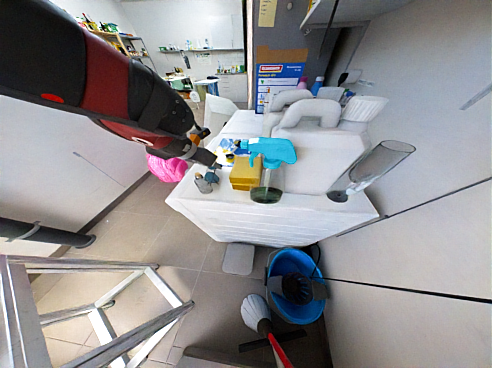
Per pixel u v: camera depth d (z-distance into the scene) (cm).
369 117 22.7
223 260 82.6
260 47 73.4
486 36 26.9
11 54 7.8
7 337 24.5
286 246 90.5
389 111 46.8
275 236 68.1
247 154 59.4
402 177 39.7
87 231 115.5
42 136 86.9
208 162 38.7
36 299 82.9
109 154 125.6
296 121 26.1
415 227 35.0
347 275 57.3
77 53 9.5
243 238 83.7
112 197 132.7
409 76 41.4
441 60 33.8
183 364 56.9
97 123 22.3
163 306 79.4
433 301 29.9
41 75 9.0
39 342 26.5
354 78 66.8
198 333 71.2
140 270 80.1
